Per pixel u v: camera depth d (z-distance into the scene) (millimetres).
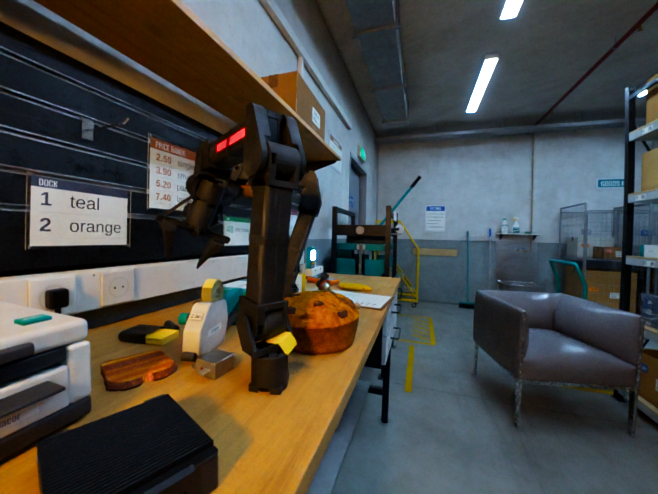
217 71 816
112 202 705
